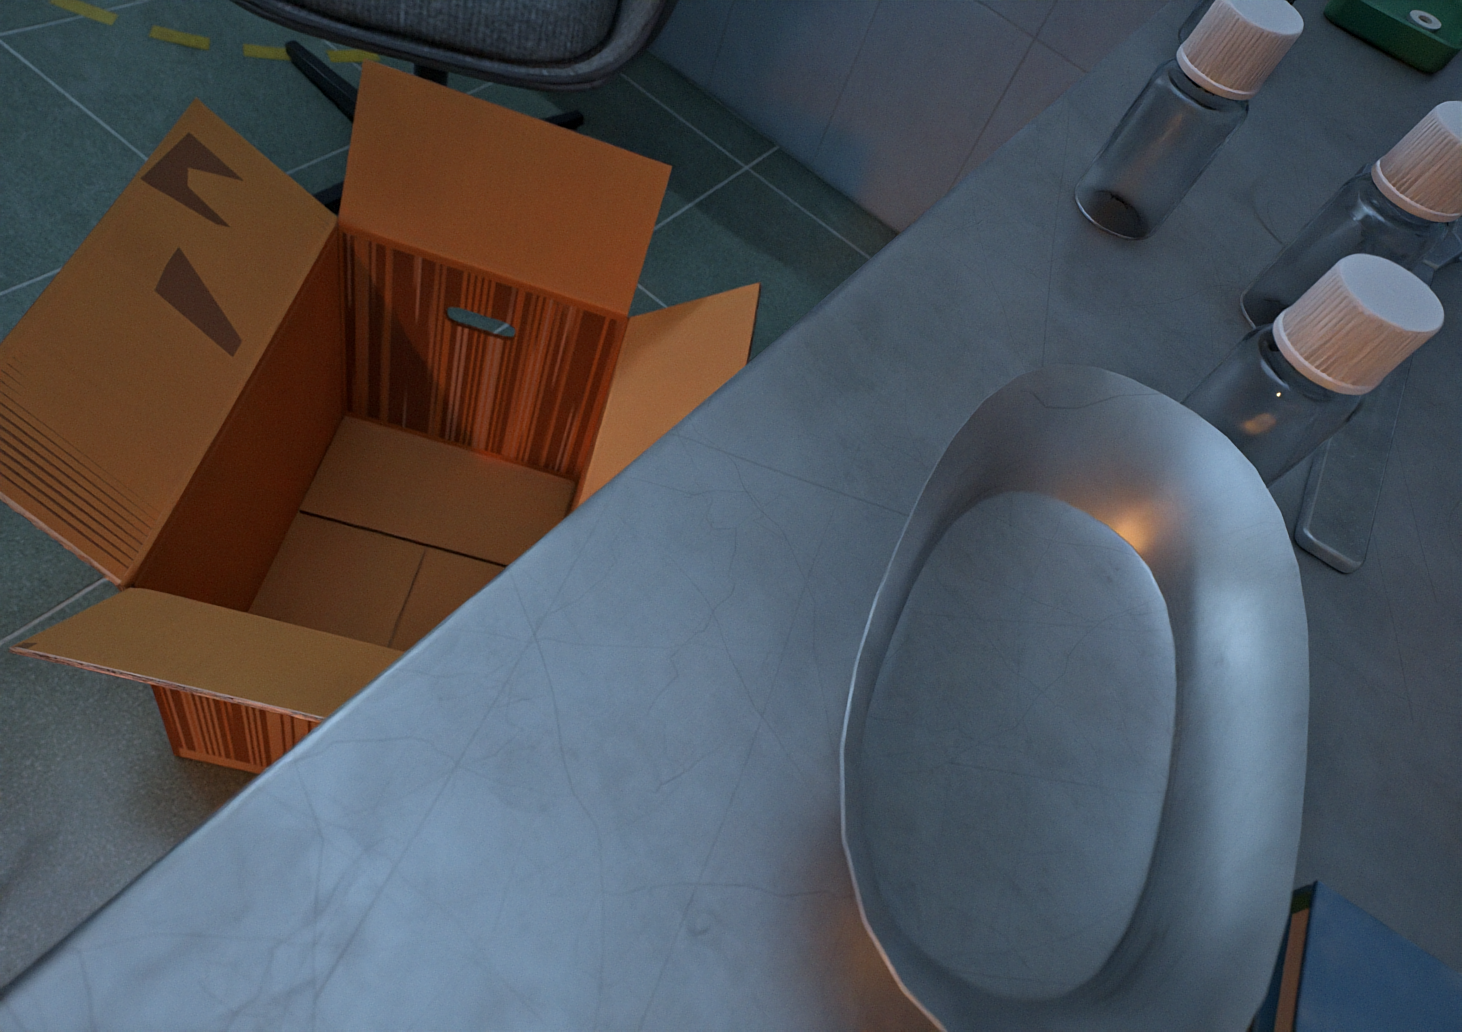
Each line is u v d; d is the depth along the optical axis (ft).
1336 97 1.879
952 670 0.967
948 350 1.229
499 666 0.851
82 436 2.793
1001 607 1.025
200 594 3.329
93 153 4.961
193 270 3.204
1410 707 1.106
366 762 0.781
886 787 0.881
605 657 0.881
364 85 3.496
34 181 4.777
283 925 0.708
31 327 2.795
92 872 3.339
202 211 3.300
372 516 4.241
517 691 0.843
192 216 3.267
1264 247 1.544
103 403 2.861
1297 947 0.888
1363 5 2.002
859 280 1.257
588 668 0.871
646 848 0.801
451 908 0.741
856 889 0.696
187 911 0.698
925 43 5.651
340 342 4.129
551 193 3.638
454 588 4.184
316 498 4.218
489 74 4.036
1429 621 1.187
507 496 4.471
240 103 5.414
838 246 6.138
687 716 0.872
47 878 3.302
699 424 1.058
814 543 1.012
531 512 4.459
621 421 3.446
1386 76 1.974
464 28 3.941
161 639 2.466
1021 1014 0.764
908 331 1.228
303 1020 0.682
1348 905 0.886
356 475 4.327
